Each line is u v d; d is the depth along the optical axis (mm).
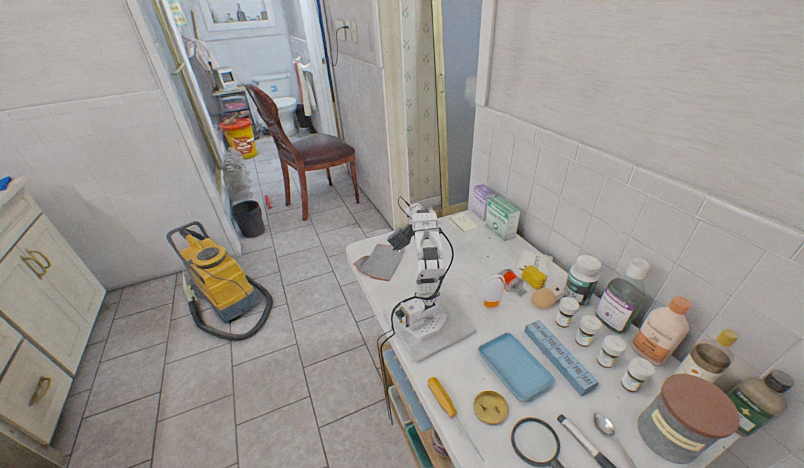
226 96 4016
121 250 1929
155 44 1544
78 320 1548
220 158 3129
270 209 2777
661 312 659
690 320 687
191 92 2749
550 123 894
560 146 874
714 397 523
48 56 1382
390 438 1296
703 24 534
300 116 4441
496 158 1136
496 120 1078
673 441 528
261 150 3912
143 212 1873
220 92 3828
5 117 1417
